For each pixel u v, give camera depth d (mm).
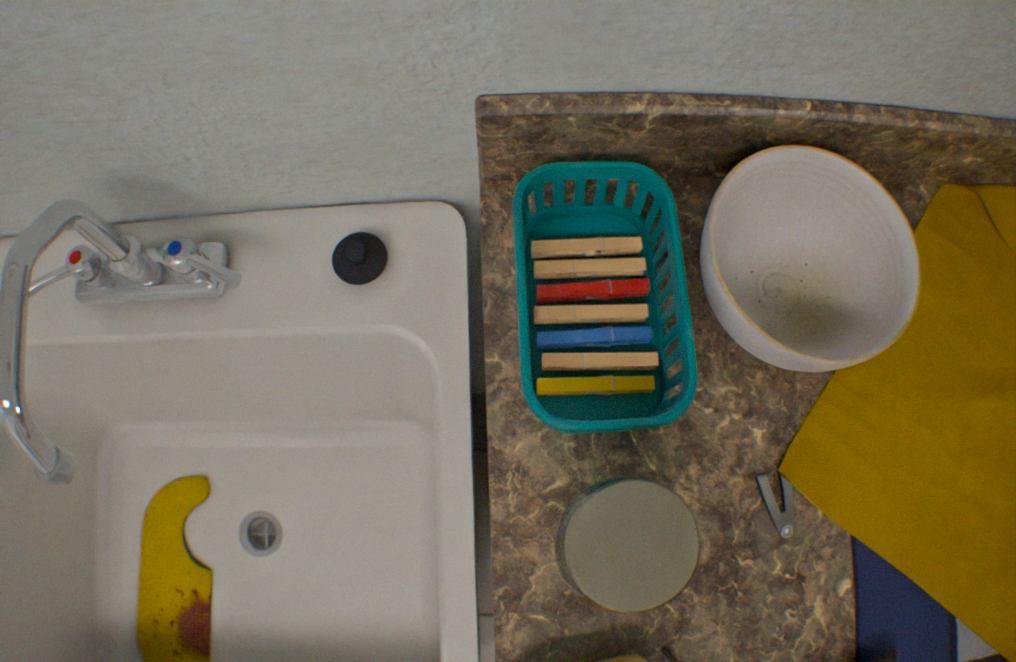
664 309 515
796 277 509
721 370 501
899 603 444
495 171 529
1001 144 467
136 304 579
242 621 804
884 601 445
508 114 455
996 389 483
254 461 863
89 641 753
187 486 847
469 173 567
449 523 524
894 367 497
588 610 453
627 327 495
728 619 448
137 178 534
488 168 524
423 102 468
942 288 514
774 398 494
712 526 468
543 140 487
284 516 845
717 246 492
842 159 445
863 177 445
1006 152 478
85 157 492
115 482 851
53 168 500
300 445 869
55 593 705
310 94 449
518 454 485
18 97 403
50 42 358
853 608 446
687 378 433
